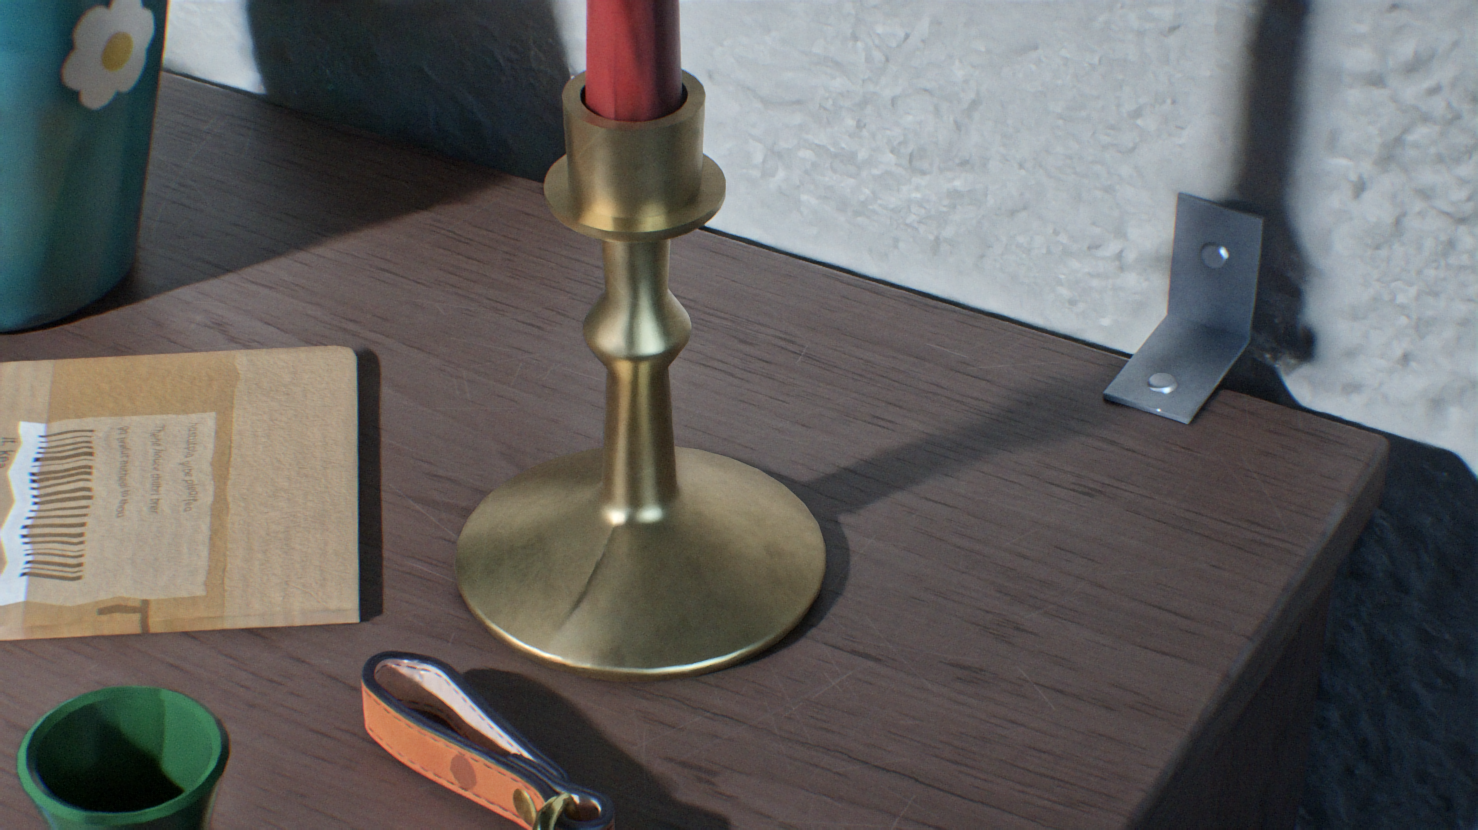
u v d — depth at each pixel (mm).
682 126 713
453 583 793
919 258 920
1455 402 858
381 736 741
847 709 757
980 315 888
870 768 741
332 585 785
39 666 766
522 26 944
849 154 912
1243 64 835
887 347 875
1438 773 927
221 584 785
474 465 831
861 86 898
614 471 774
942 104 888
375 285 897
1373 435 845
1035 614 786
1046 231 893
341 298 891
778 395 857
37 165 834
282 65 999
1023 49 865
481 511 806
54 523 803
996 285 912
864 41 889
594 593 770
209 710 527
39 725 522
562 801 699
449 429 843
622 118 713
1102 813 729
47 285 866
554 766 714
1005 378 864
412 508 817
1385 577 900
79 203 853
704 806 730
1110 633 780
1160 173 865
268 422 838
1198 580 796
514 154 972
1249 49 831
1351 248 848
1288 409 854
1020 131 880
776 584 780
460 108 973
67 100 826
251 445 830
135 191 876
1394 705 922
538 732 750
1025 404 855
